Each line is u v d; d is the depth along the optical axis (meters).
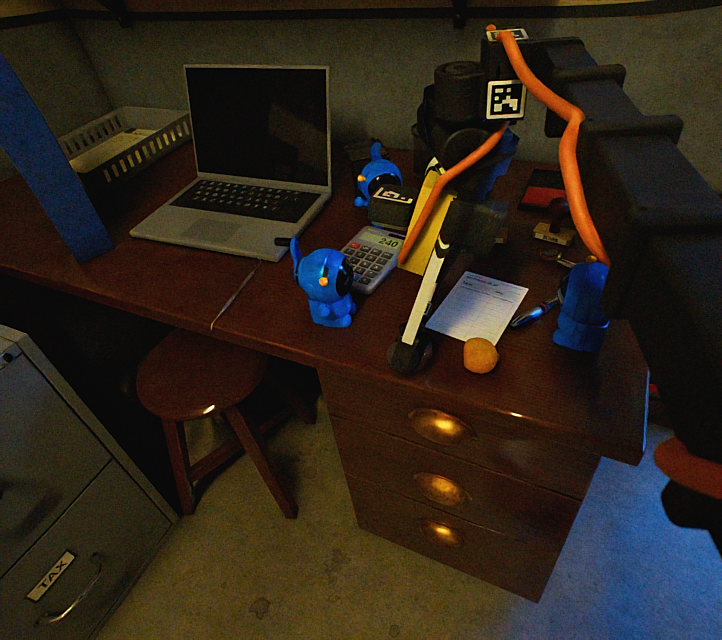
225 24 1.104
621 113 0.282
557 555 0.812
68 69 1.306
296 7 1.010
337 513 1.250
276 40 1.078
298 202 0.940
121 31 1.242
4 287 1.190
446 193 0.466
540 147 0.988
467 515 0.852
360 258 0.786
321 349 0.664
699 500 0.141
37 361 0.827
